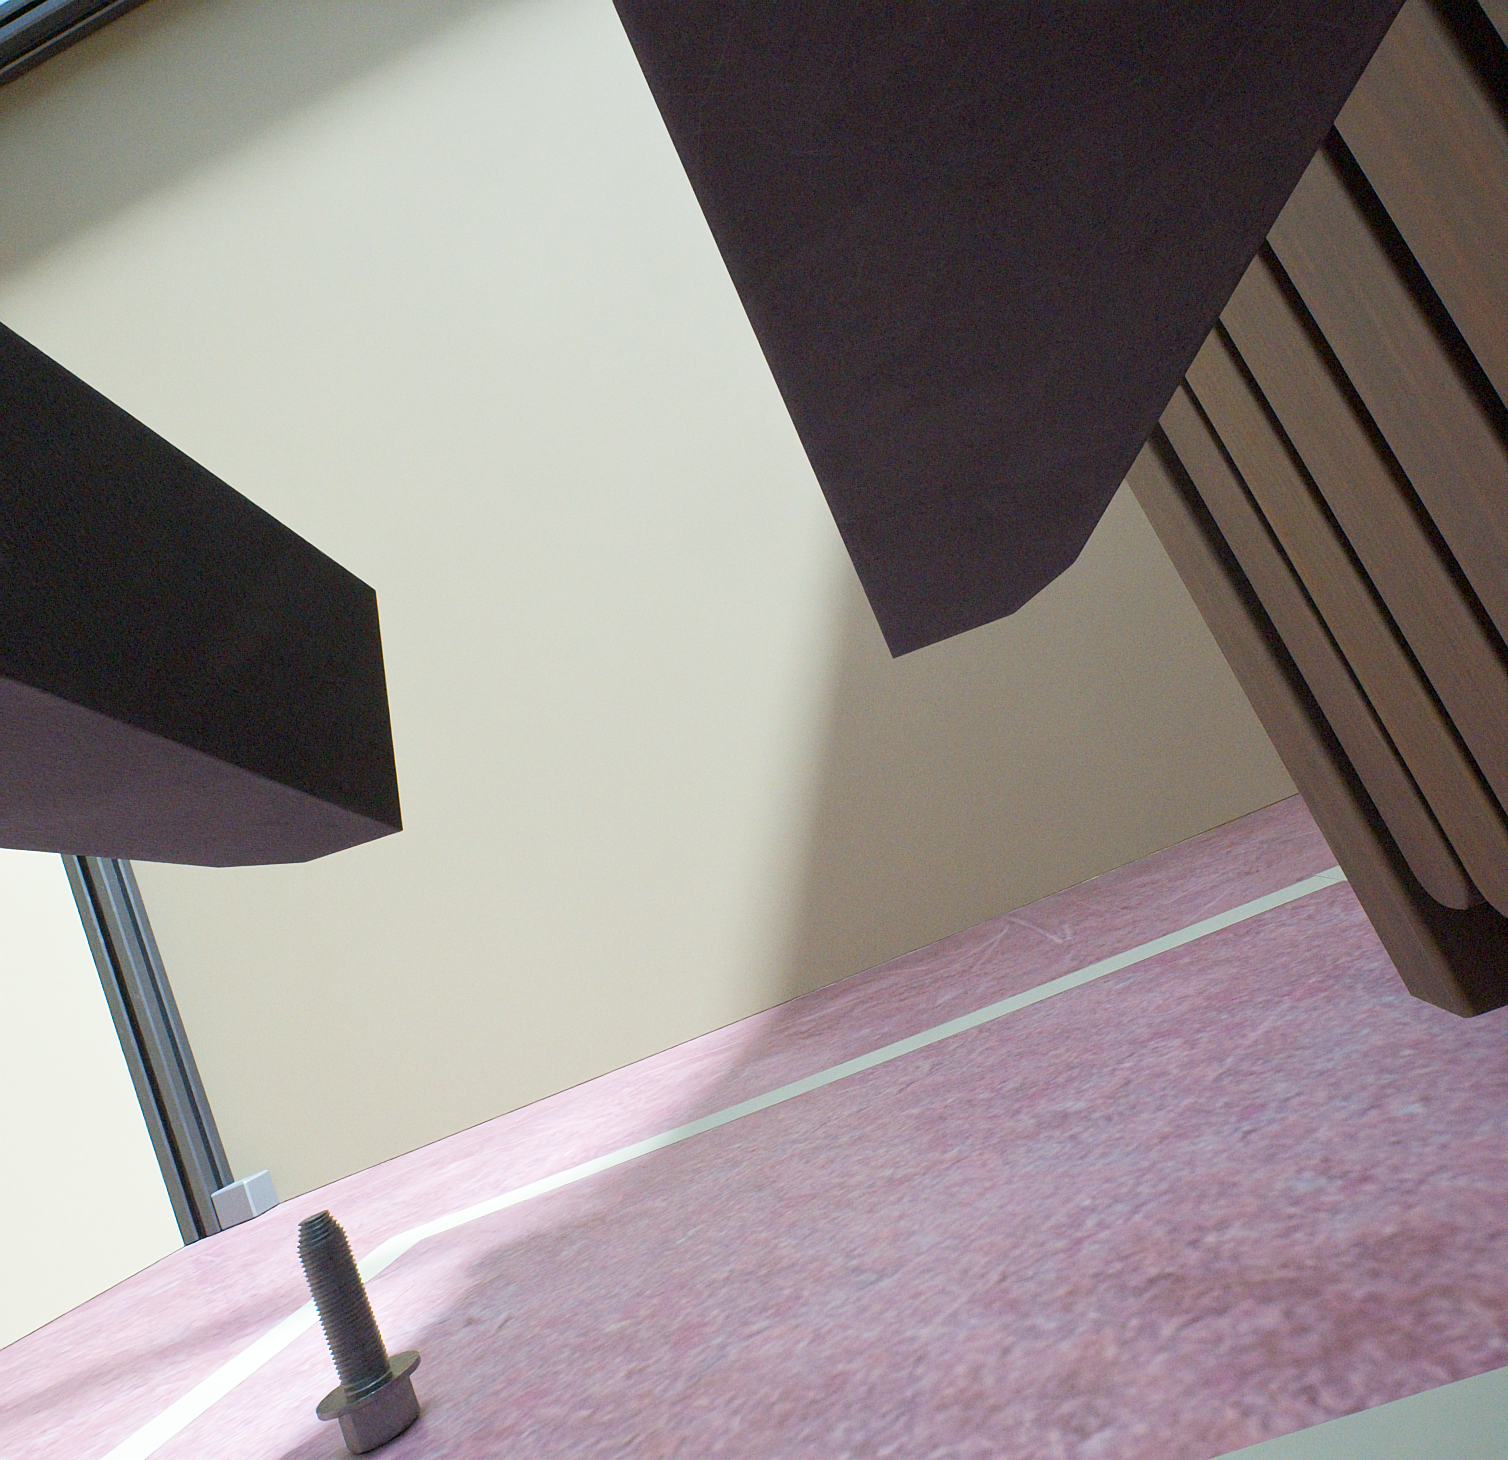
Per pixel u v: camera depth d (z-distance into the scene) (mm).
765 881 702
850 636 702
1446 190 100
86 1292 647
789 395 51
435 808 746
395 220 782
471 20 781
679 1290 224
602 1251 279
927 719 690
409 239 779
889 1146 266
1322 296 129
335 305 786
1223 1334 127
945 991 470
